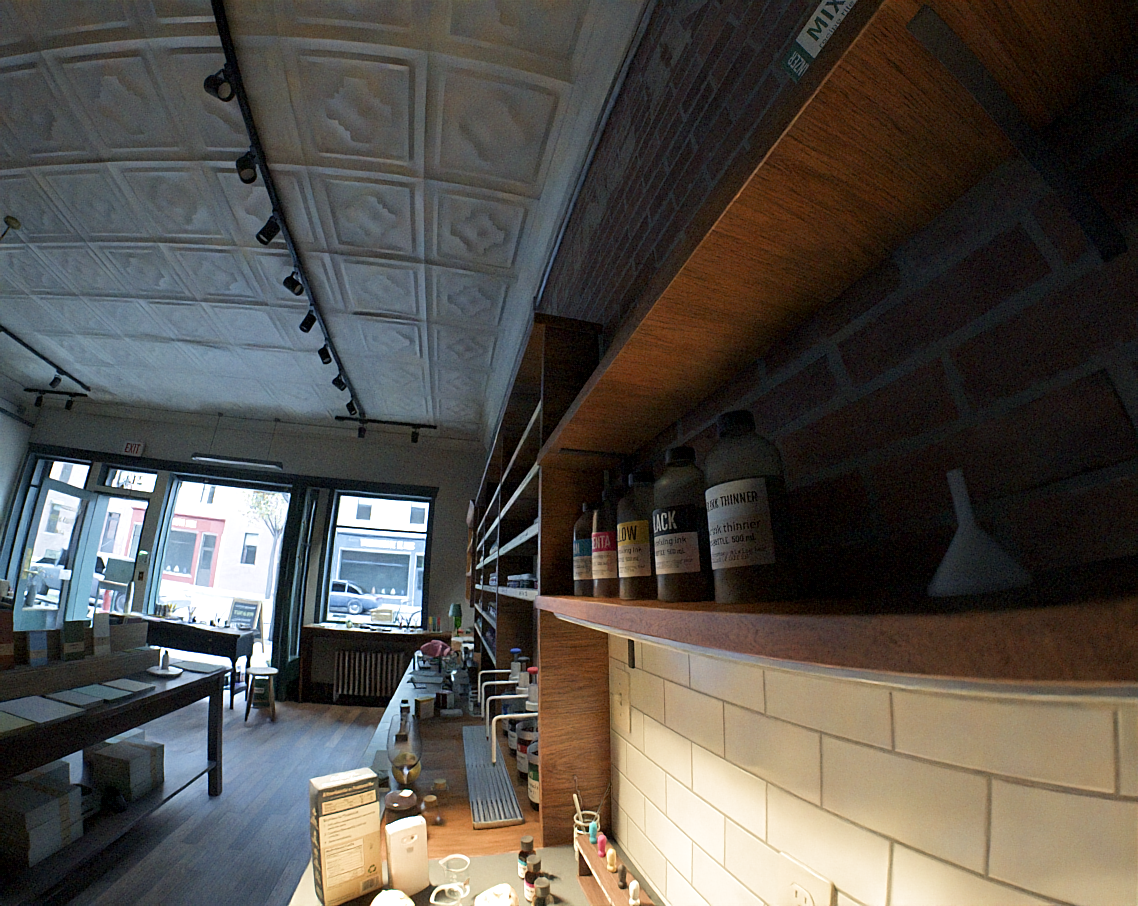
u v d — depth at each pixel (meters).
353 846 0.428
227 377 3.348
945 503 0.249
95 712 0.817
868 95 0.167
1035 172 0.173
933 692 0.111
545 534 0.817
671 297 0.359
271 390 3.671
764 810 0.321
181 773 1.313
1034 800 0.123
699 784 0.429
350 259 2.173
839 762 0.261
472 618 4.544
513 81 1.306
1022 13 0.098
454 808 0.712
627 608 0.363
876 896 0.185
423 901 0.416
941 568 0.246
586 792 0.652
